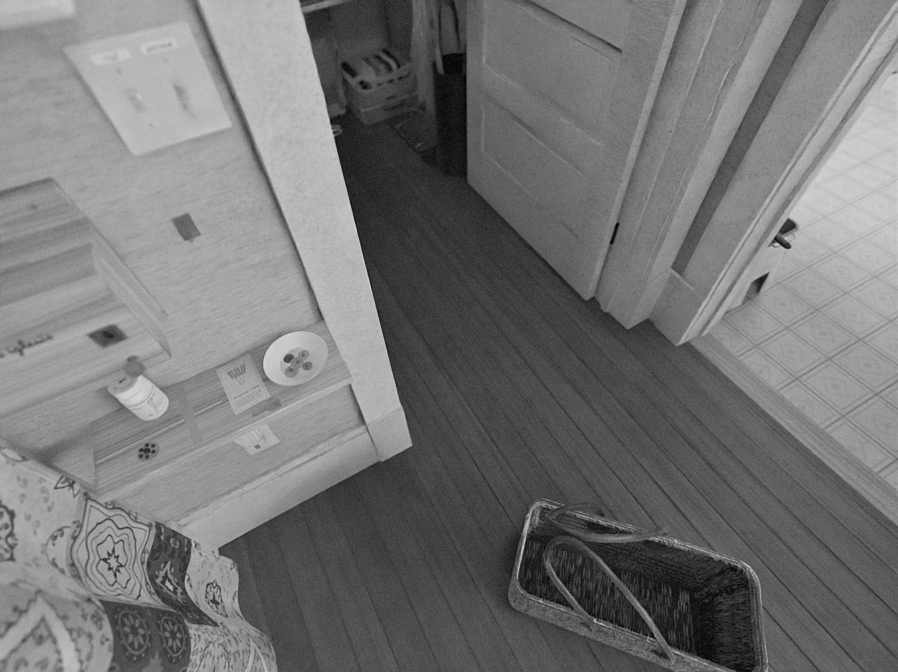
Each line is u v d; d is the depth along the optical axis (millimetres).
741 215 1229
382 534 1319
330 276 824
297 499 1352
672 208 1292
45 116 501
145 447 766
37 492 666
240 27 511
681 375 1575
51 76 482
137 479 742
